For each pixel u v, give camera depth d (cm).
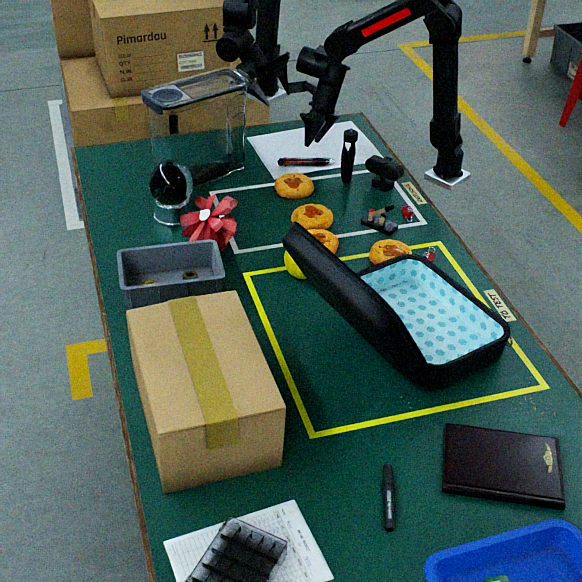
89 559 208.1
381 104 405.5
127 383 150.2
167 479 129.3
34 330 274.3
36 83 418.3
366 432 141.9
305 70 200.6
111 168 208.4
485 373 153.5
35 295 288.3
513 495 130.4
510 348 158.8
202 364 133.9
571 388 150.8
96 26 306.0
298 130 224.8
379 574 120.9
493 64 443.9
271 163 211.2
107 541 212.2
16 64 435.5
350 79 427.0
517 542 122.6
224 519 127.9
